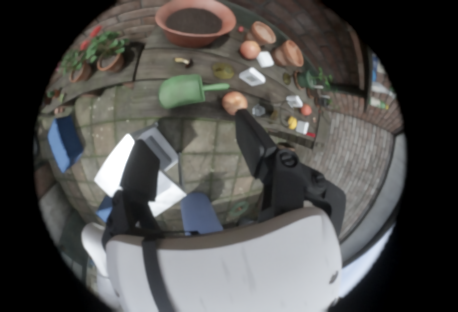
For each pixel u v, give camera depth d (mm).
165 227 1500
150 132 767
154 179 70
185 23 122
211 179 1459
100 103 546
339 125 812
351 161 668
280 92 403
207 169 1373
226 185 1609
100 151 723
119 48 156
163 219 1418
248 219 2125
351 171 665
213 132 1215
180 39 153
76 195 558
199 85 270
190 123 1078
